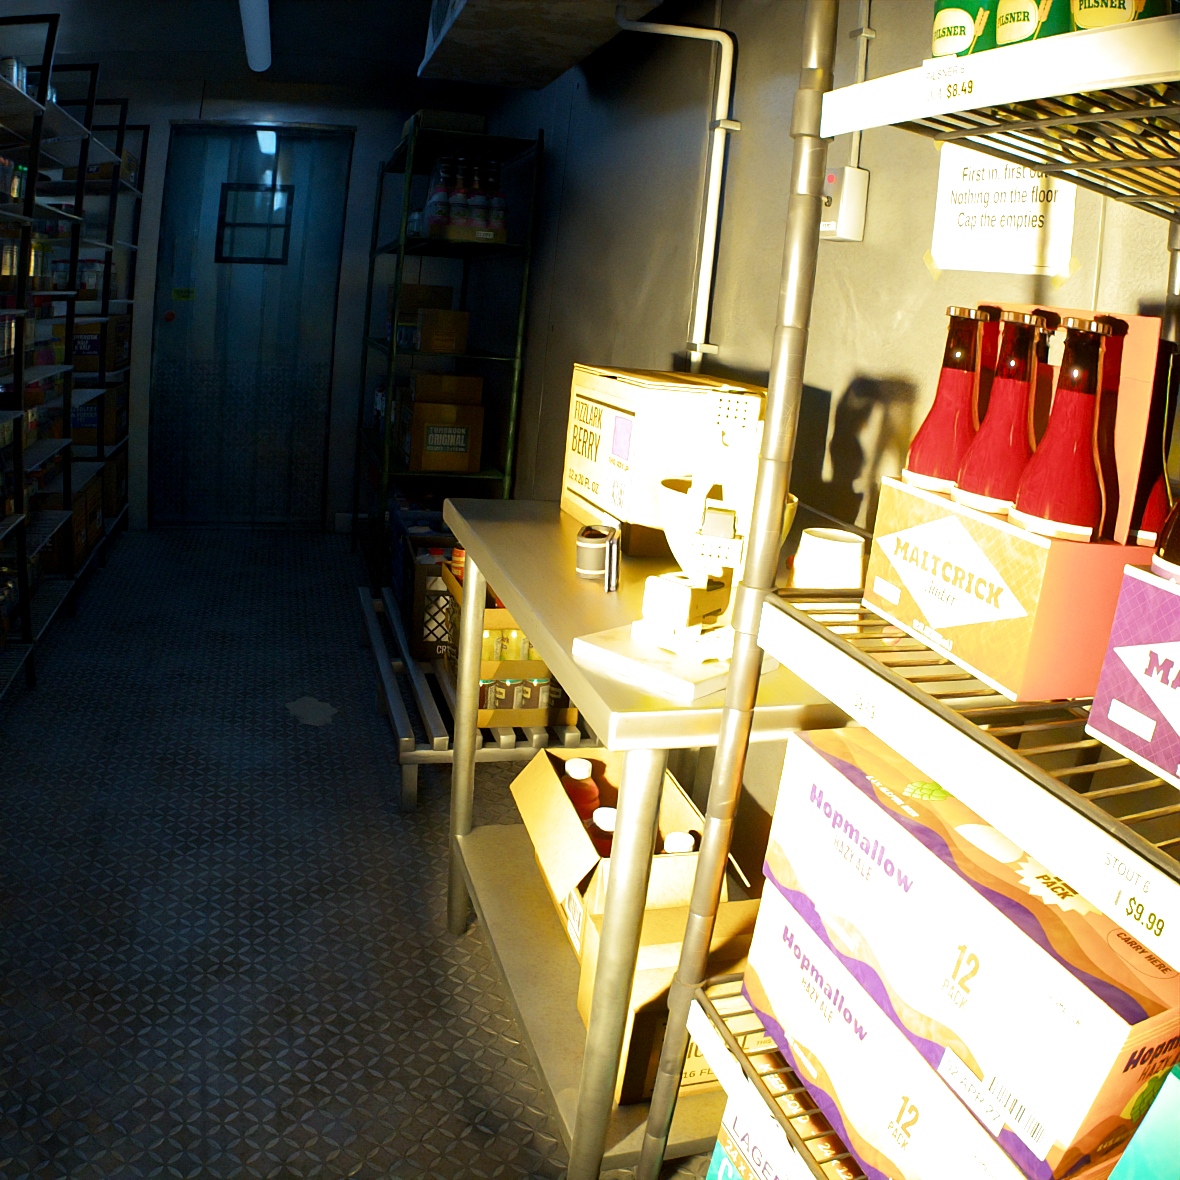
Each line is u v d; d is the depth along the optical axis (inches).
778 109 65.35
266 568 163.57
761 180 68.36
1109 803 37.50
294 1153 48.24
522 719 92.55
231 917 70.14
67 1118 46.32
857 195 54.90
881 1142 23.54
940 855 22.95
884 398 54.65
